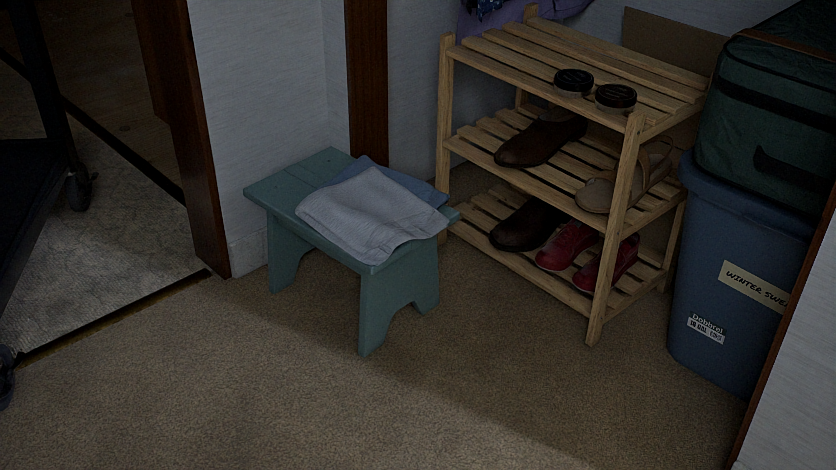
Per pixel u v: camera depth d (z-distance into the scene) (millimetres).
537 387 1461
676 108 1332
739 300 1335
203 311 1620
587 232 1639
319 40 1586
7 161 1710
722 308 1369
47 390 1445
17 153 1737
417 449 1345
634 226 1431
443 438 1364
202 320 1598
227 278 1702
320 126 1692
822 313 1021
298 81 1596
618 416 1408
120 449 1340
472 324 1596
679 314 1453
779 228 1186
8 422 1385
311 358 1515
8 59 2582
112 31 2794
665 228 1741
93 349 1530
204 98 1461
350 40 1533
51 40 2721
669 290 1689
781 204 1178
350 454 1335
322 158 1638
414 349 1537
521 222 1669
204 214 1633
